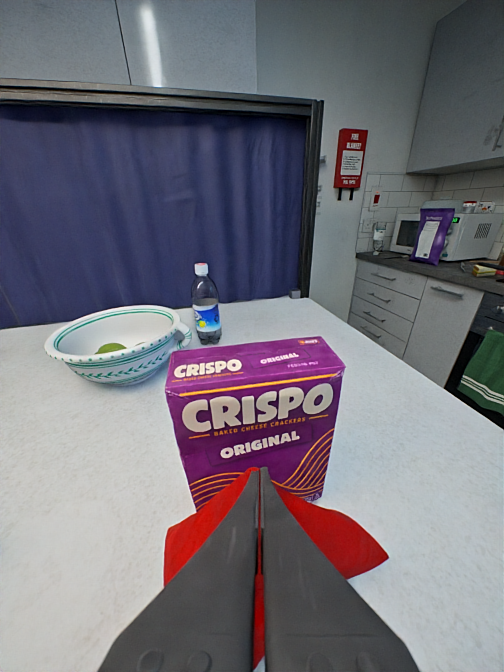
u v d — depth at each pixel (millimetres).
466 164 1350
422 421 427
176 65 904
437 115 1395
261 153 807
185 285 948
